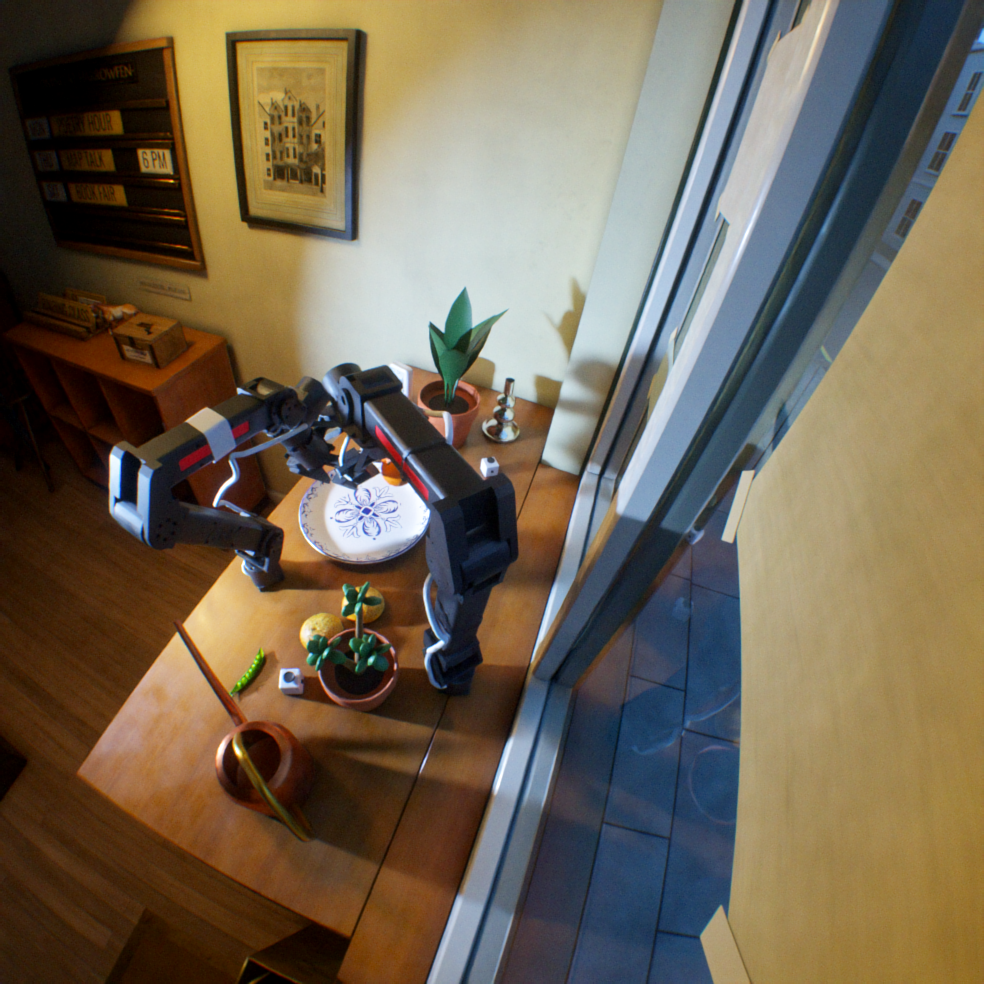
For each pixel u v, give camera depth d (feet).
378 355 4.624
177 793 1.774
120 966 2.690
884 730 0.294
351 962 1.443
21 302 5.927
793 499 0.585
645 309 2.608
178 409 4.637
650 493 1.308
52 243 4.827
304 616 2.584
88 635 4.980
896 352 0.425
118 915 3.018
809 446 0.580
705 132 1.893
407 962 1.482
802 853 0.316
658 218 2.370
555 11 2.307
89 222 4.366
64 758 3.898
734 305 0.900
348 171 3.349
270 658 2.366
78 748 4.027
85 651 4.827
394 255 3.837
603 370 3.121
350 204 3.543
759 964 0.285
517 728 2.153
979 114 0.304
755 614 0.588
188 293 4.760
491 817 1.839
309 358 4.920
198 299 4.796
